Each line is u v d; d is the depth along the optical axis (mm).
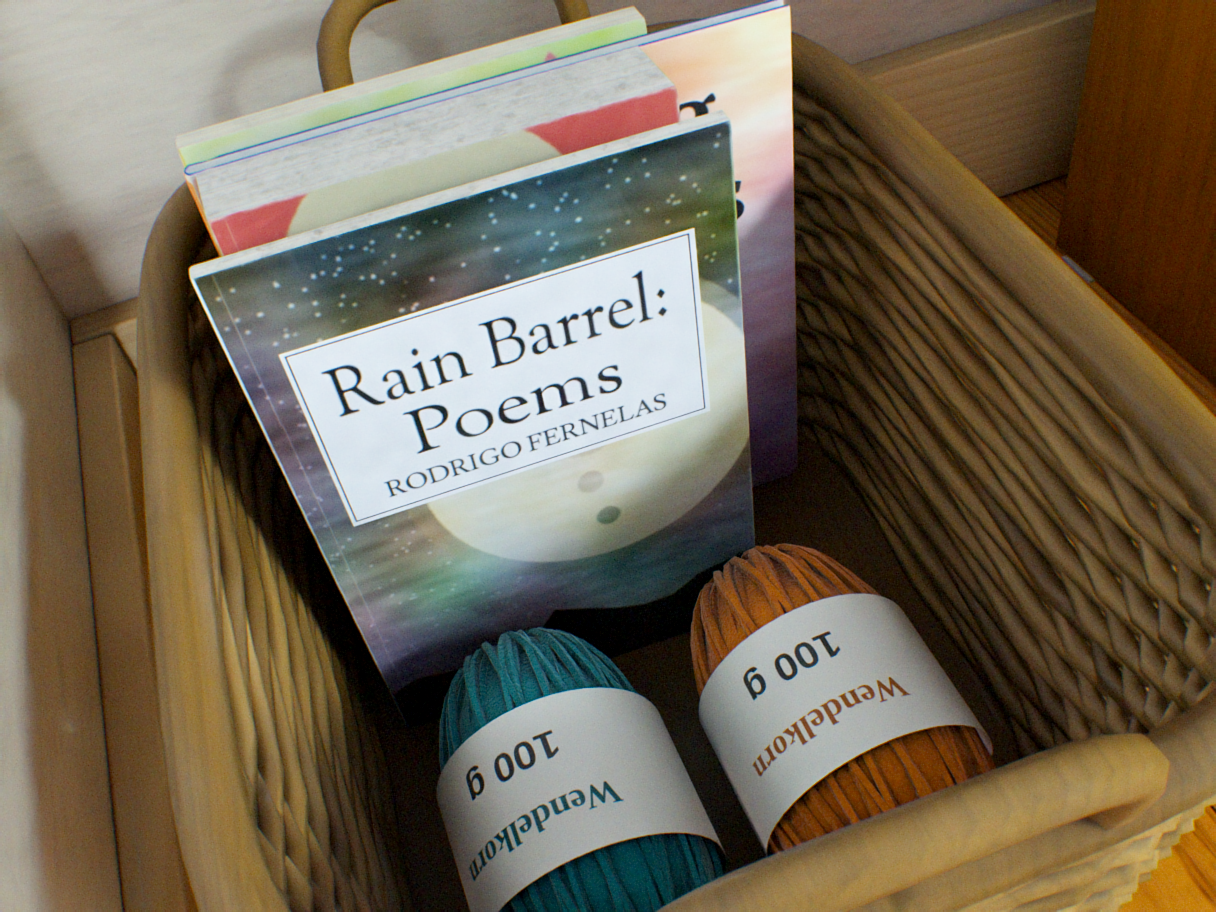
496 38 514
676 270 353
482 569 418
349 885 328
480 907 355
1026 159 653
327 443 356
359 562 396
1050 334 332
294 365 333
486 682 400
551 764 360
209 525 335
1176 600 308
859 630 381
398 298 329
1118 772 187
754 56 382
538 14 513
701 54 375
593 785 355
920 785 346
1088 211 593
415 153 339
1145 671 326
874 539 505
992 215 354
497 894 347
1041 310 333
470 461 380
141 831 346
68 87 460
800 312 518
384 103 363
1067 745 192
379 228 312
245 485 404
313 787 341
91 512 441
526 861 344
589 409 381
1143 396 300
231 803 253
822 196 466
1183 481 288
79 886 307
